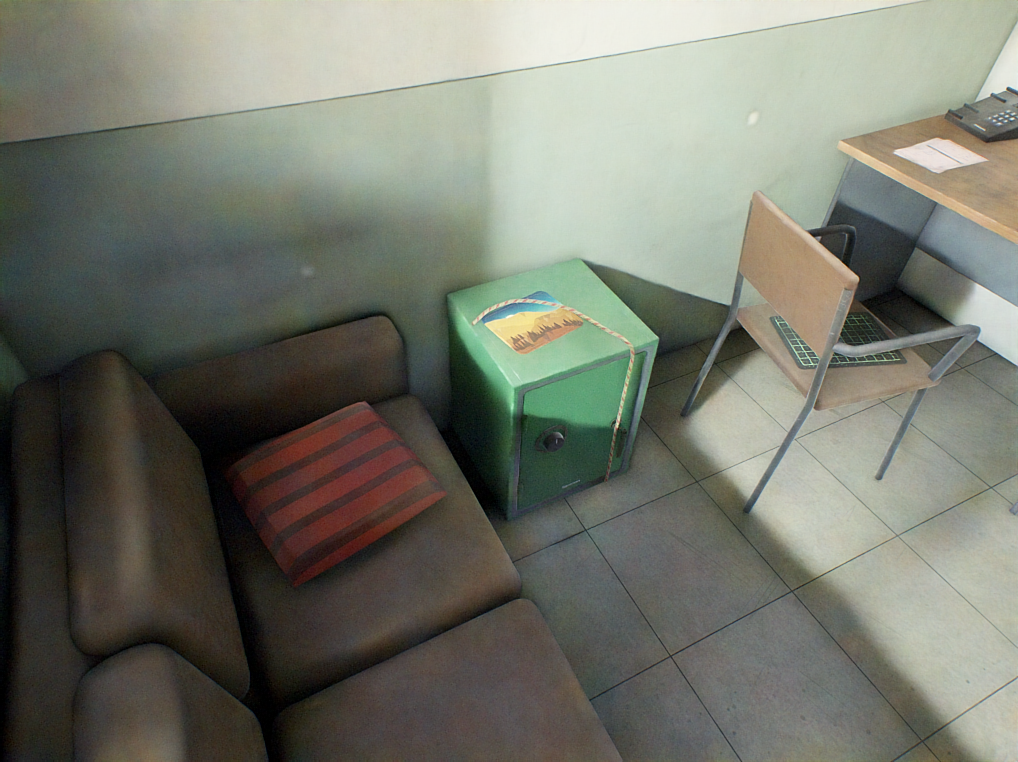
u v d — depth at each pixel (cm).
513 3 141.1
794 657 169.6
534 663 123.0
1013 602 182.9
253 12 121.0
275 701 119.6
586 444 188.1
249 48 124.2
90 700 82.6
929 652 172.1
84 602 91.4
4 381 129.0
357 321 168.3
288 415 160.8
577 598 178.6
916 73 214.5
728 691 163.0
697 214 209.1
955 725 160.0
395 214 159.7
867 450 219.3
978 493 208.5
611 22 154.2
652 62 166.1
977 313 258.1
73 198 126.8
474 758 111.7
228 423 154.1
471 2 137.1
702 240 218.2
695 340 253.8
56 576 97.0
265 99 130.8
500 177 166.7
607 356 166.1
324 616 128.1
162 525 105.2
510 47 146.8
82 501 102.4
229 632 113.9
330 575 134.2
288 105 133.6
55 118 117.9
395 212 159.3
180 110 125.5
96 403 115.8
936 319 269.8
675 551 189.8
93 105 119.1
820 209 237.2
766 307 198.4
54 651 89.6
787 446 180.6
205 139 130.5
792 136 206.5
